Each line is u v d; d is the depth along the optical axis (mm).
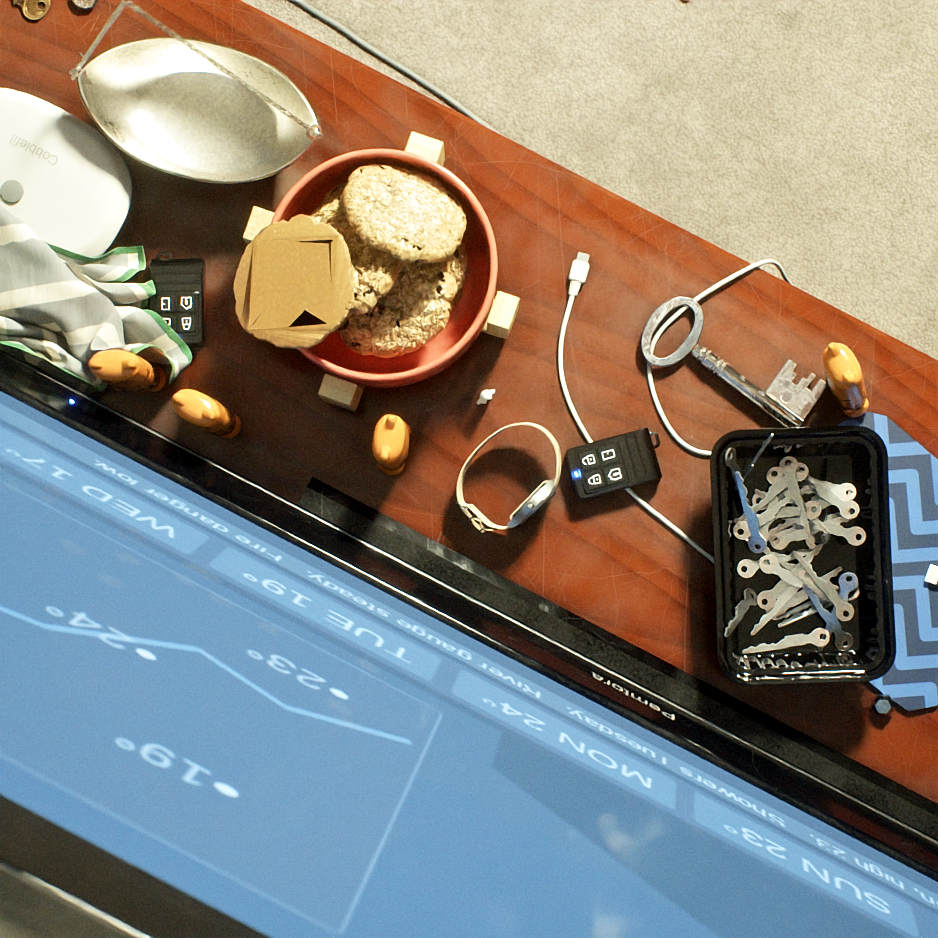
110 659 961
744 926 1035
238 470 1382
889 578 1334
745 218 1996
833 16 2008
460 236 1308
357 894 850
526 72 2005
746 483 1376
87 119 1396
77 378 1354
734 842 1152
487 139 1395
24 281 1342
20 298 1342
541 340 1387
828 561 1373
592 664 1337
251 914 788
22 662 908
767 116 2002
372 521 1368
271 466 1382
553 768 1121
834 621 1361
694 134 2001
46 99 1396
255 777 913
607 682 1314
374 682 1112
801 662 1348
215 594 1121
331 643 1138
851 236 1995
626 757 1203
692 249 1390
